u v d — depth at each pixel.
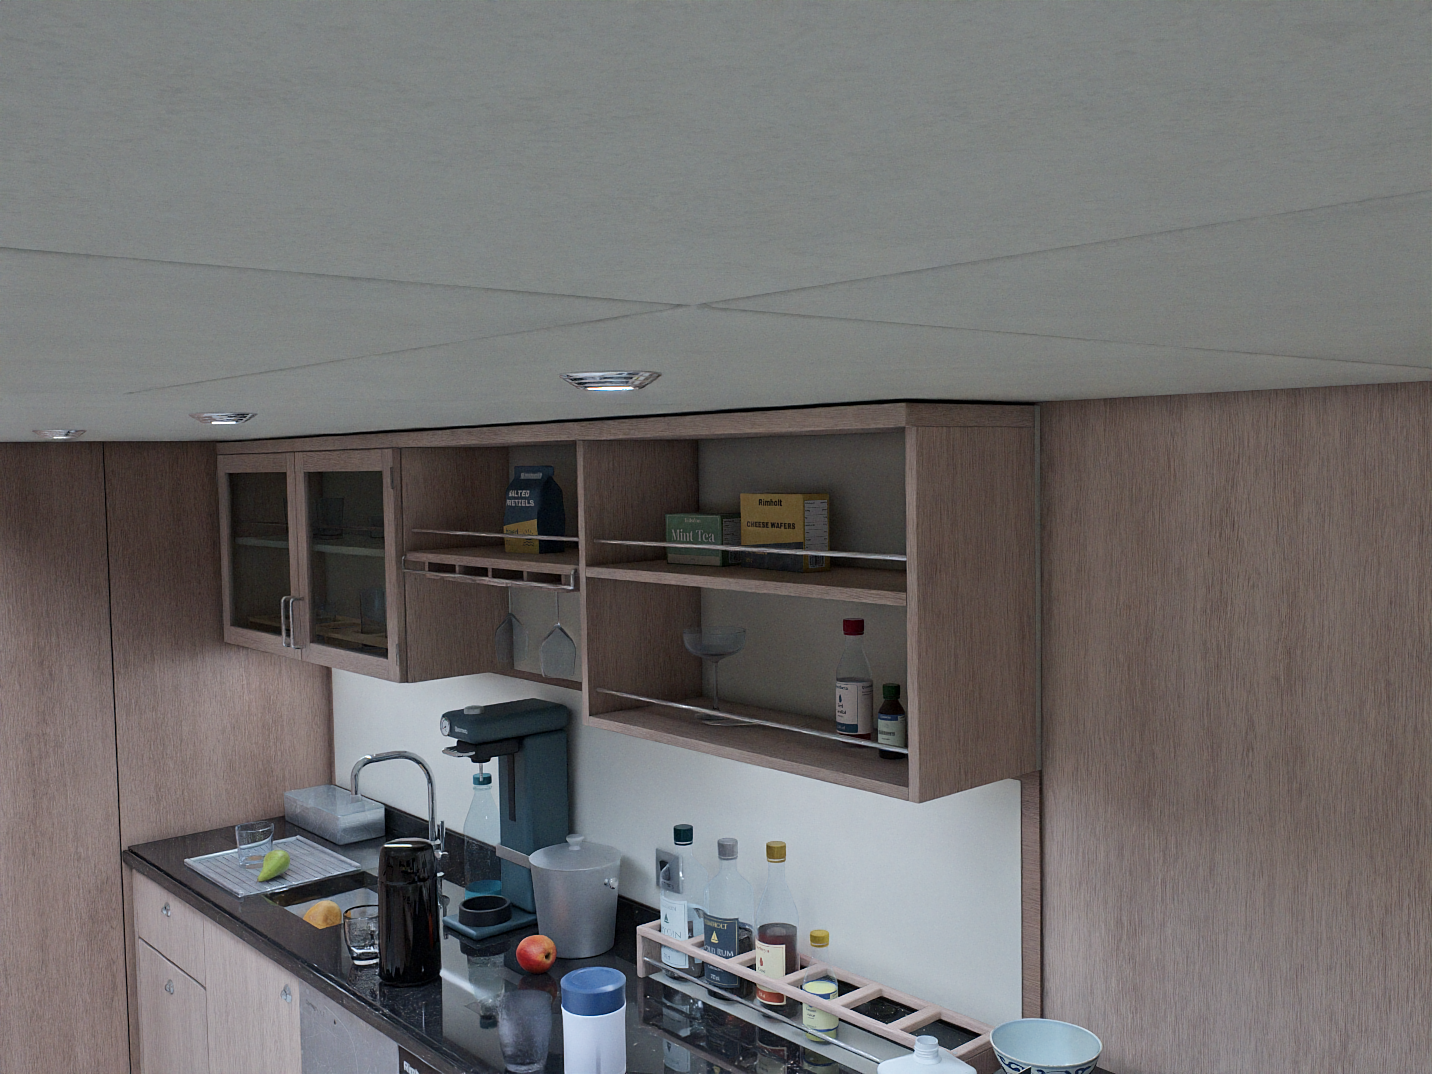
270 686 3.493
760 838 2.312
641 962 2.366
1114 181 0.360
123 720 3.249
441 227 0.411
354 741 3.492
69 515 3.153
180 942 3.030
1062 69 0.254
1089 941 1.829
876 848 2.107
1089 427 1.788
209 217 0.388
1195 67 0.254
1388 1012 1.530
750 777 2.324
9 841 3.088
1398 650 1.501
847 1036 2.111
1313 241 0.469
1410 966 1.509
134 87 0.255
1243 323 0.765
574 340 0.796
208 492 3.370
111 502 3.215
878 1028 1.938
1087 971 1.834
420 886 2.343
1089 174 0.350
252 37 0.227
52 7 0.210
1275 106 0.284
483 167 0.329
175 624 3.325
